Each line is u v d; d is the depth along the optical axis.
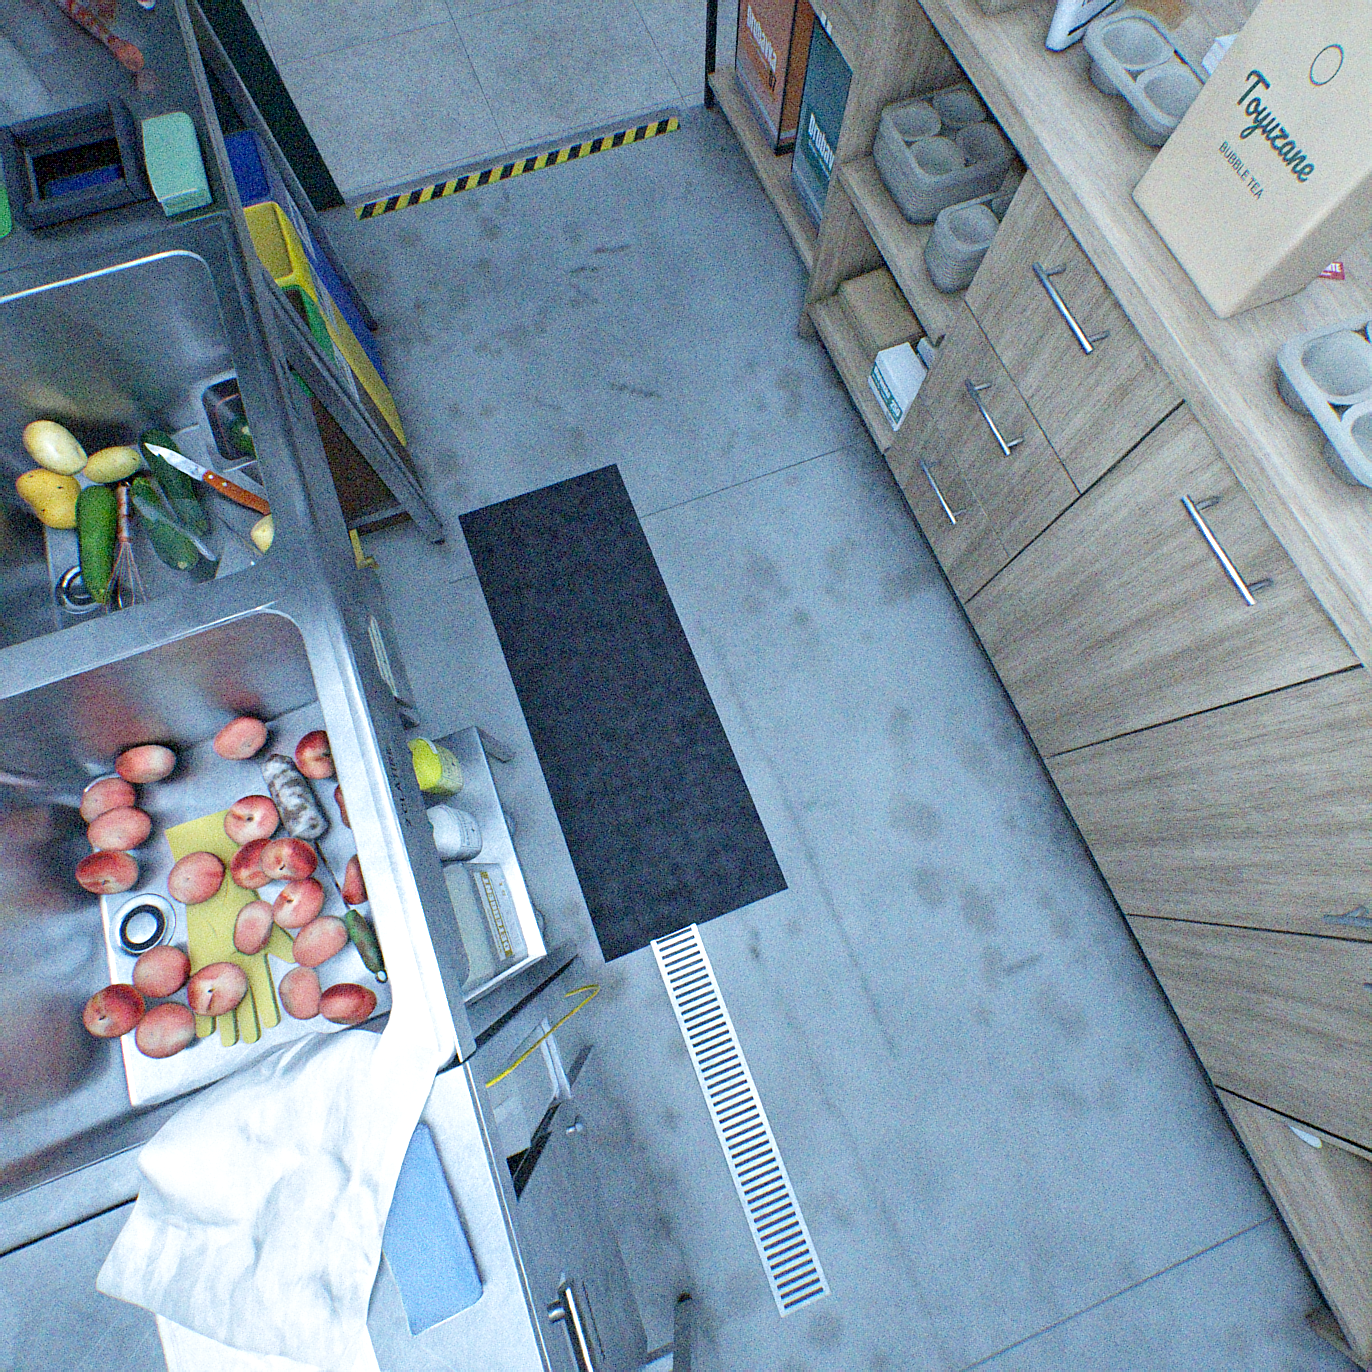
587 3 2.297
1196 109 0.816
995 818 1.599
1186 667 1.057
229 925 0.931
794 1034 1.477
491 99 2.183
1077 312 1.017
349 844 0.968
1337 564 0.789
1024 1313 1.348
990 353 1.226
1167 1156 1.420
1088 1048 1.472
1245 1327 1.344
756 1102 1.441
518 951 1.173
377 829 0.707
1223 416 0.848
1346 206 0.738
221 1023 0.899
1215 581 0.956
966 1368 1.324
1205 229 0.854
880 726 1.655
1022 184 1.030
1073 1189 1.404
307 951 0.879
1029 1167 1.414
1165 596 1.048
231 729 0.945
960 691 1.679
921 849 1.580
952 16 1.026
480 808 1.314
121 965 0.926
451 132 2.146
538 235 2.042
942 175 1.312
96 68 0.984
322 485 1.048
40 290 0.887
